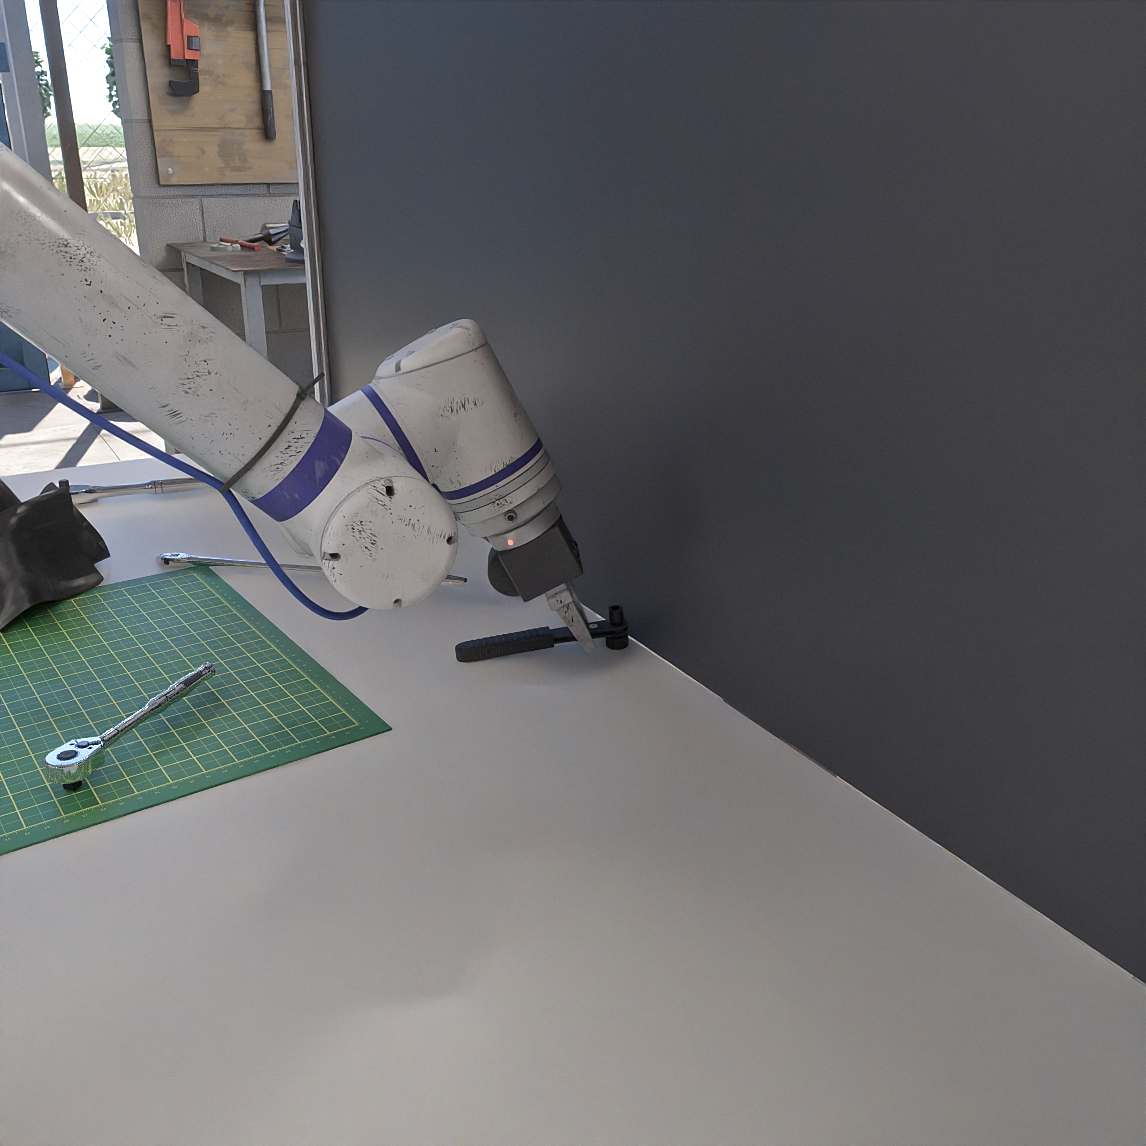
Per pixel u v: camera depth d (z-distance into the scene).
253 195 3.283
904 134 0.689
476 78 1.150
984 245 0.653
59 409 5.015
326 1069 0.586
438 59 1.217
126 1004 0.628
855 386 0.764
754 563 0.897
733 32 0.805
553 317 1.103
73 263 0.665
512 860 0.755
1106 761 0.646
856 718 0.825
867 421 0.760
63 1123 0.553
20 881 0.729
